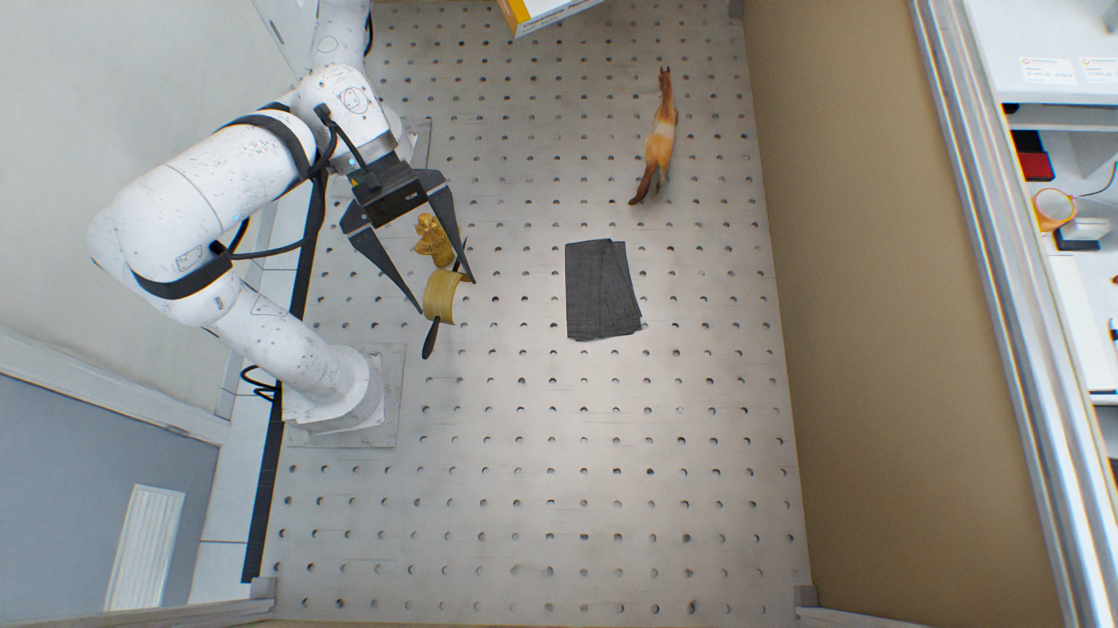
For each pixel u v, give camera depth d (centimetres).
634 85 127.0
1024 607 47.0
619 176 119.1
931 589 60.0
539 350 106.7
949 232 57.4
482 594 92.8
